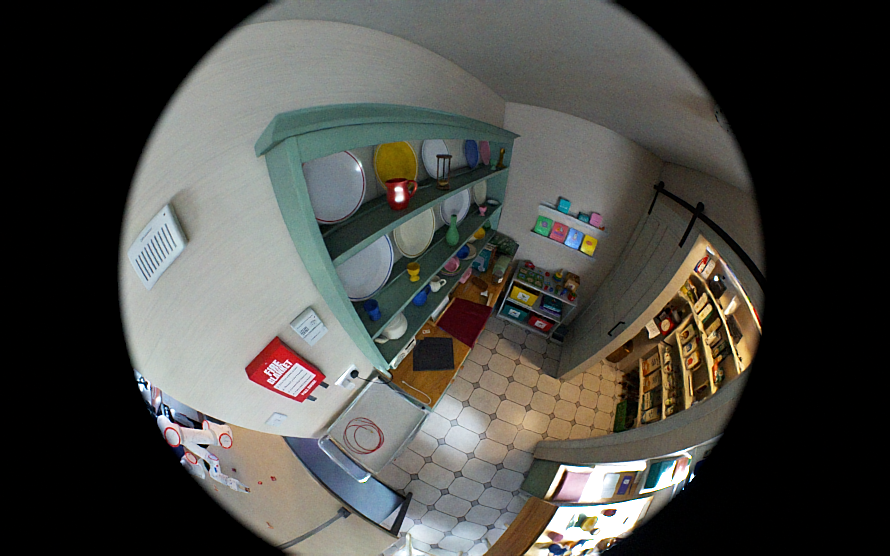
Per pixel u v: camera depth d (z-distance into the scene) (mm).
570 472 573
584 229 1426
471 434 1272
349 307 387
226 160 136
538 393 1540
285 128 121
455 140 773
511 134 840
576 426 1163
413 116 286
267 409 345
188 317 120
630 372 1416
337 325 624
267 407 346
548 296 1944
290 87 158
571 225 1488
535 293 2085
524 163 1405
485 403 1510
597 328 1307
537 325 2061
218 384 178
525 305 1946
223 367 208
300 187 195
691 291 699
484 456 1091
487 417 1398
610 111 451
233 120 100
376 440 685
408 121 293
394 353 739
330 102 265
